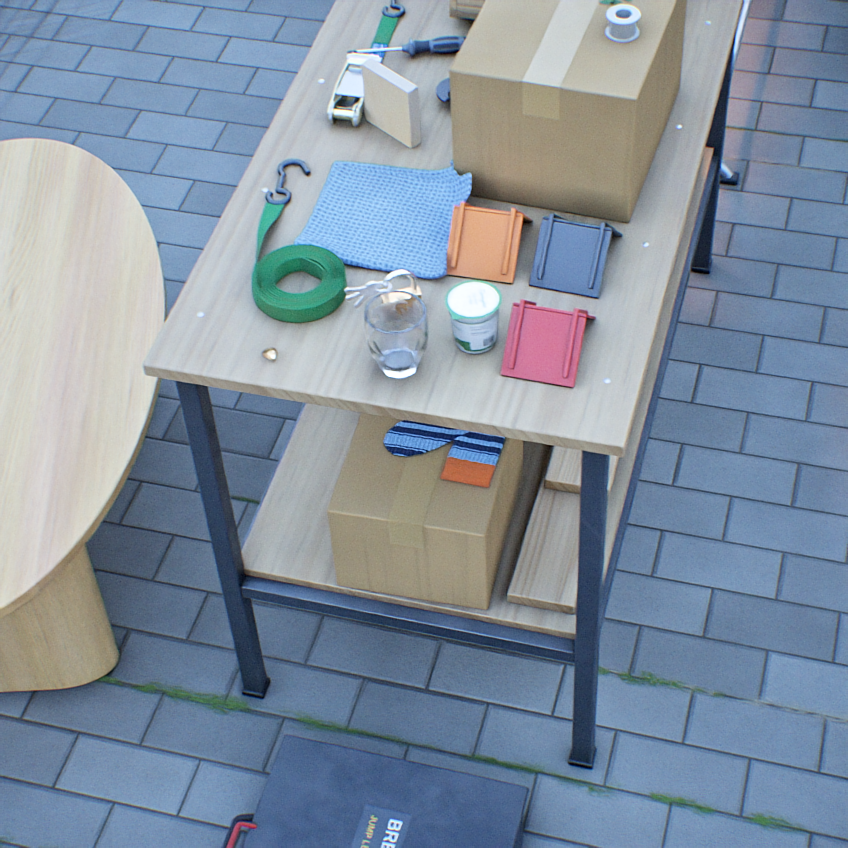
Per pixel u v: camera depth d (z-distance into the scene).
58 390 2.509
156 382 2.512
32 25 3.914
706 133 2.320
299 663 2.671
